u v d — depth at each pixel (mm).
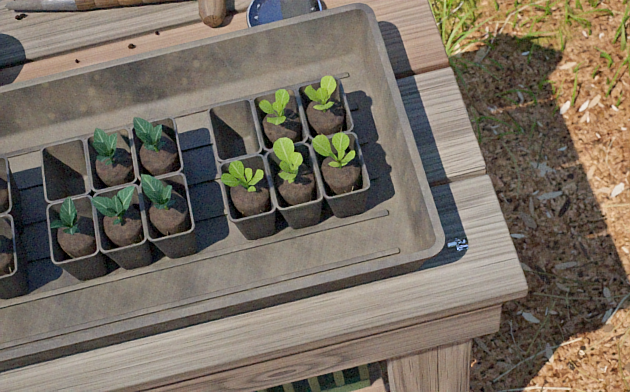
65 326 990
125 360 971
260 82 1102
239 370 1005
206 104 1096
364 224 1012
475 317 1020
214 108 1025
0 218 989
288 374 1040
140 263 1001
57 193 1025
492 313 1021
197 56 1068
